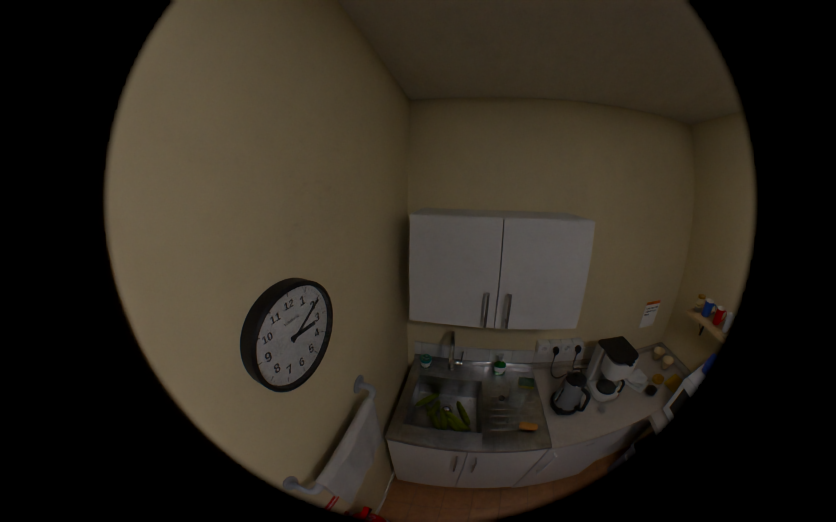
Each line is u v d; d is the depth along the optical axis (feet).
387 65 2.562
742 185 1.168
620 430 1.467
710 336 1.318
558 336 3.494
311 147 1.391
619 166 3.129
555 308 2.565
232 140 0.797
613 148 3.132
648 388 1.909
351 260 1.985
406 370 3.980
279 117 1.079
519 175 3.494
